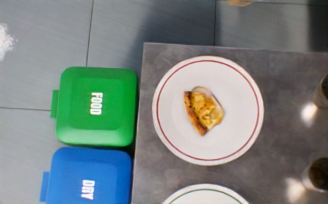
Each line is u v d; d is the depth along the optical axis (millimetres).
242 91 1278
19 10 2293
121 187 1601
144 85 1293
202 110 1265
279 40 2251
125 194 1599
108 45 2249
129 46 2247
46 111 2175
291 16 2280
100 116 1655
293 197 1220
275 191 1224
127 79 1691
